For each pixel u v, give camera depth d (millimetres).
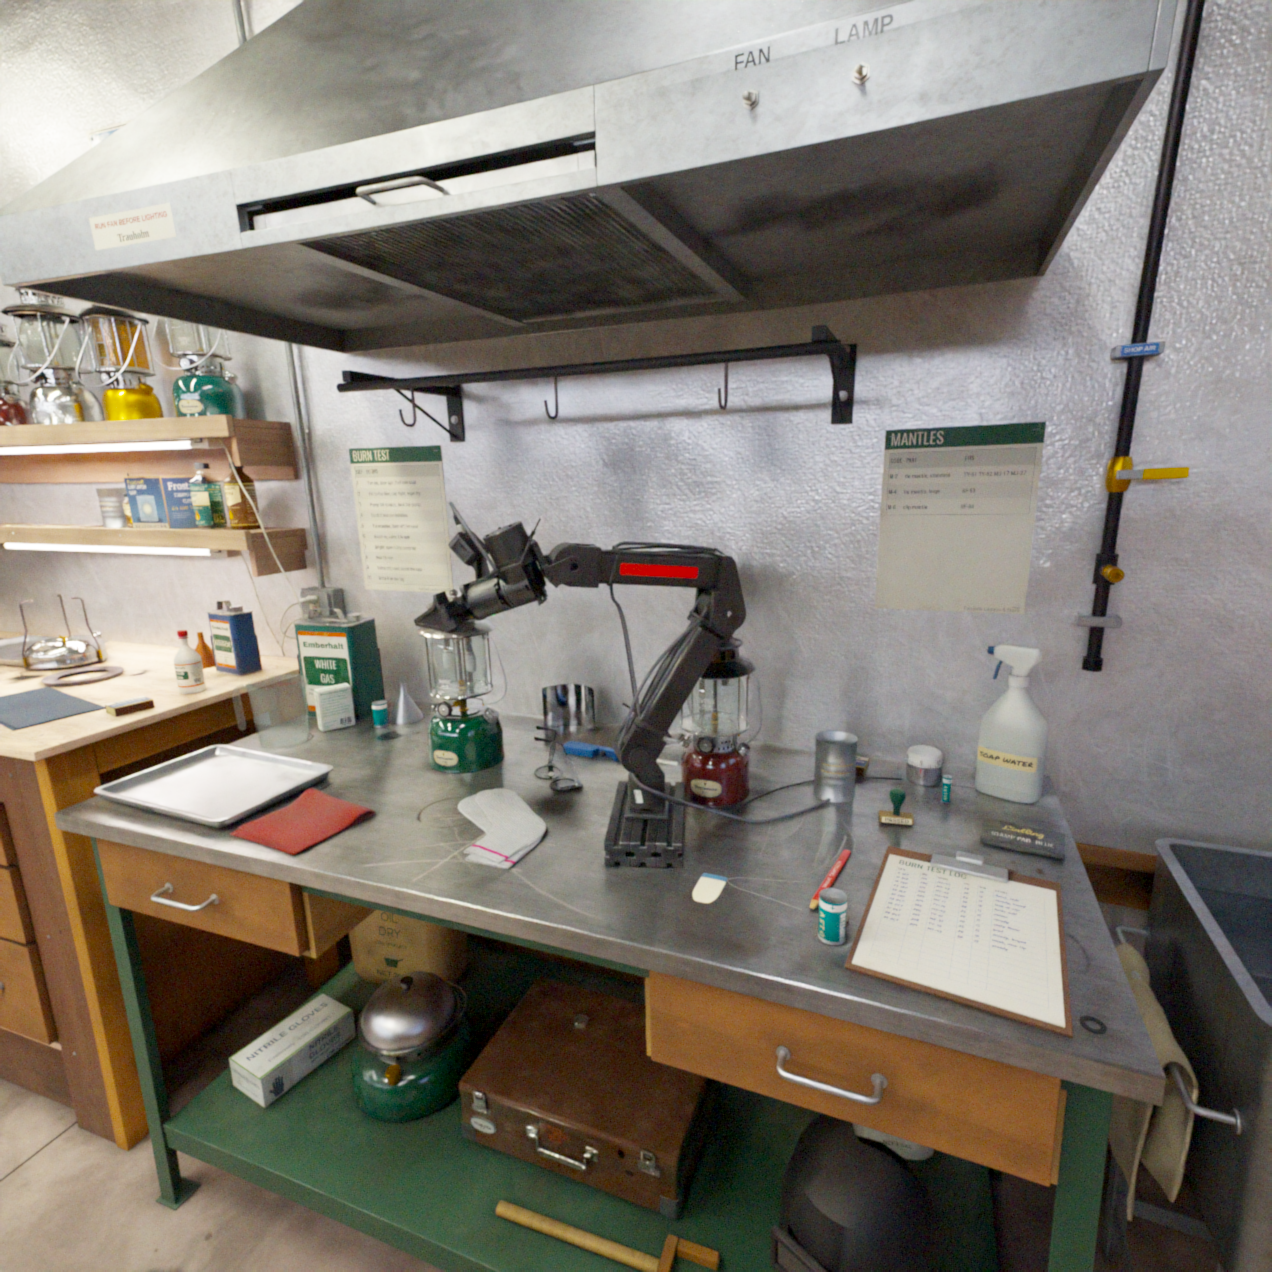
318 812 1296
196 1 1703
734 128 712
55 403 1978
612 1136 1300
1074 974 857
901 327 1312
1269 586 1203
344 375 1380
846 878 1058
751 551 1507
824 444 1405
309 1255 1456
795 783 1365
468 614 1076
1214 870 1210
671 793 1269
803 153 831
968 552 1353
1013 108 751
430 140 832
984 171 905
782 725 1570
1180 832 1333
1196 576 1235
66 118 1925
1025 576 1327
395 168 856
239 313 1500
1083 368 1227
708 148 725
